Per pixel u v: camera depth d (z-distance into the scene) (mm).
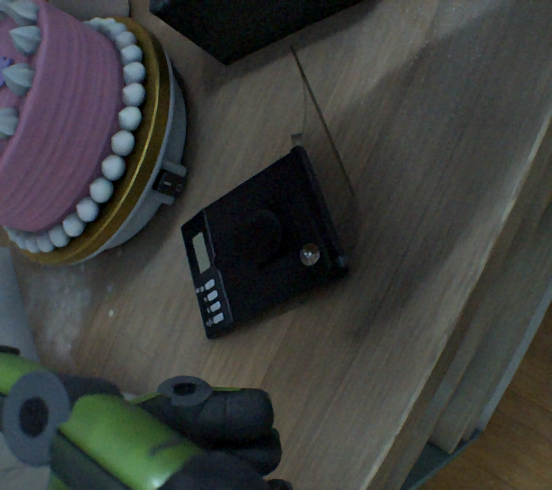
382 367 251
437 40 265
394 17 283
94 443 74
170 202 351
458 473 1022
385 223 264
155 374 339
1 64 287
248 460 128
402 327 249
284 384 281
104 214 315
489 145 240
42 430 78
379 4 291
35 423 79
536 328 906
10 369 88
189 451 77
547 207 700
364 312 262
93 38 307
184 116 355
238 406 121
